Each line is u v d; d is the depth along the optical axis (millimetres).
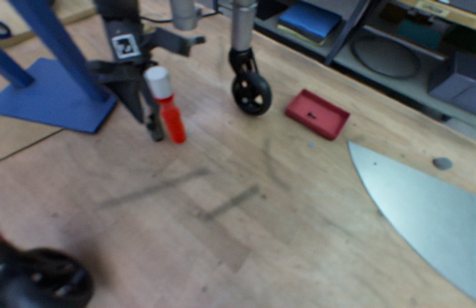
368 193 345
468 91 1114
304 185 343
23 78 378
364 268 284
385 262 290
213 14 603
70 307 187
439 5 883
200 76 463
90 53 467
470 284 282
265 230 300
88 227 283
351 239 303
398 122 438
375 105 460
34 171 318
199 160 351
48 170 321
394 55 1441
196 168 343
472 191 363
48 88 392
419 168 380
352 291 269
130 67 257
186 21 241
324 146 389
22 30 470
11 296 163
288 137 393
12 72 359
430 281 282
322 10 1520
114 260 265
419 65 1355
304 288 266
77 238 275
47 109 366
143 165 338
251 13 253
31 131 349
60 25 270
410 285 278
